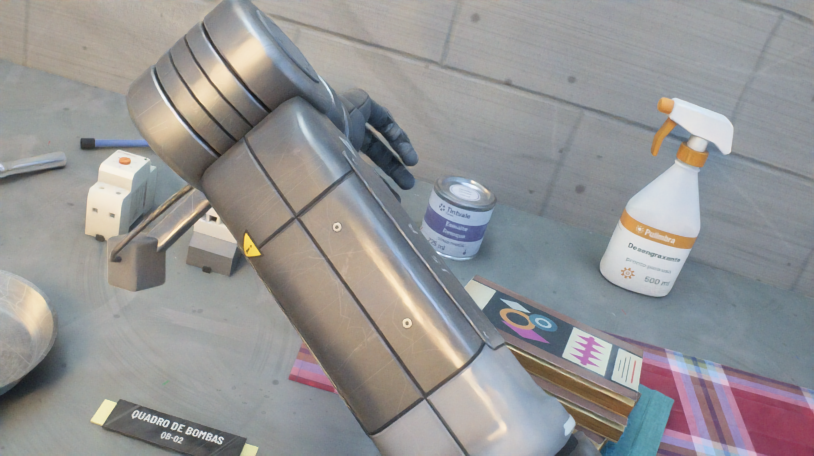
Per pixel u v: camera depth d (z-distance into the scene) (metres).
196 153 0.311
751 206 1.028
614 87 0.982
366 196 0.290
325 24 0.995
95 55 1.056
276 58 0.302
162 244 0.375
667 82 0.969
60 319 0.603
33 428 0.500
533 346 0.629
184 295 0.674
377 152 0.549
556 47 0.969
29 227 0.700
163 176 0.853
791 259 1.054
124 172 0.707
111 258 0.357
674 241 0.861
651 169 1.024
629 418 0.667
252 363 0.620
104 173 0.707
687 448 0.662
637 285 0.891
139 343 0.604
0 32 1.059
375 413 0.274
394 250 0.281
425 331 0.273
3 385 0.482
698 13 0.926
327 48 1.009
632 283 0.891
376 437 0.275
